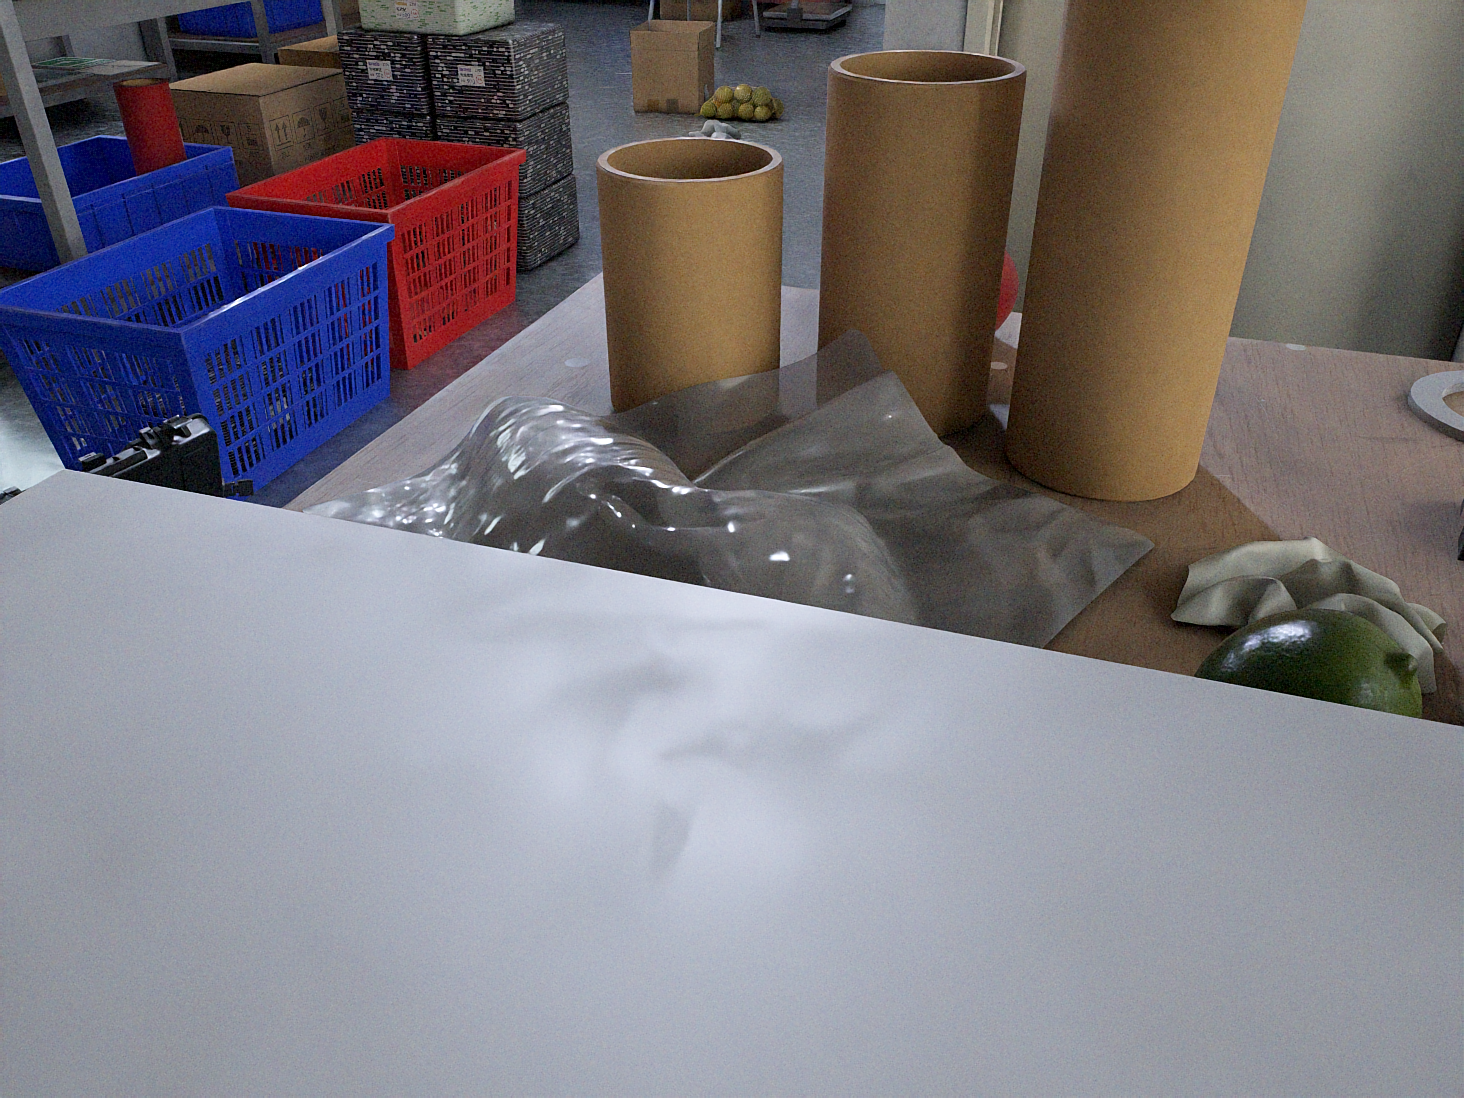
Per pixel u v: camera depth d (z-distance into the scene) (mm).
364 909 215
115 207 2619
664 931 210
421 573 311
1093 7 421
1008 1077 186
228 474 1992
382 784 243
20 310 1869
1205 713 261
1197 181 431
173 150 2769
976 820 234
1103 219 447
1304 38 2101
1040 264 482
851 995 199
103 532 330
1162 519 491
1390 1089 184
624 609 297
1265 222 2275
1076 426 492
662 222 507
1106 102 429
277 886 220
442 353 2619
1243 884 219
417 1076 186
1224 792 240
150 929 211
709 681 272
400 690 269
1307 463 533
